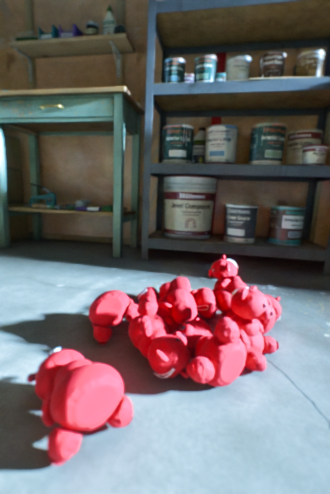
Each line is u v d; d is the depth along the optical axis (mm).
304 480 339
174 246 1411
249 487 328
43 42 1599
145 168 1368
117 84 1727
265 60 1230
